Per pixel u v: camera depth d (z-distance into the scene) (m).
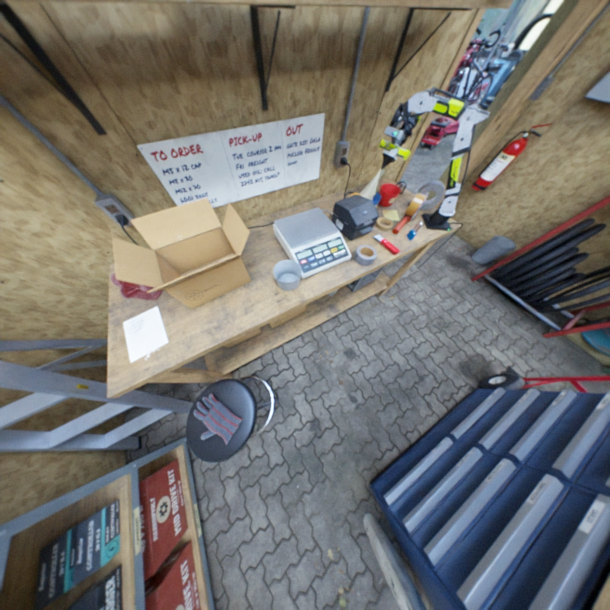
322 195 1.097
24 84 0.404
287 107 0.670
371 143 0.974
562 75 1.240
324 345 1.499
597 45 1.107
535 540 0.489
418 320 1.625
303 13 0.516
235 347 1.267
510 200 1.704
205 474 1.080
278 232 0.800
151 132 0.554
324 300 1.476
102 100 0.468
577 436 0.631
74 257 0.717
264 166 0.789
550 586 0.397
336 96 0.719
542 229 1.608
